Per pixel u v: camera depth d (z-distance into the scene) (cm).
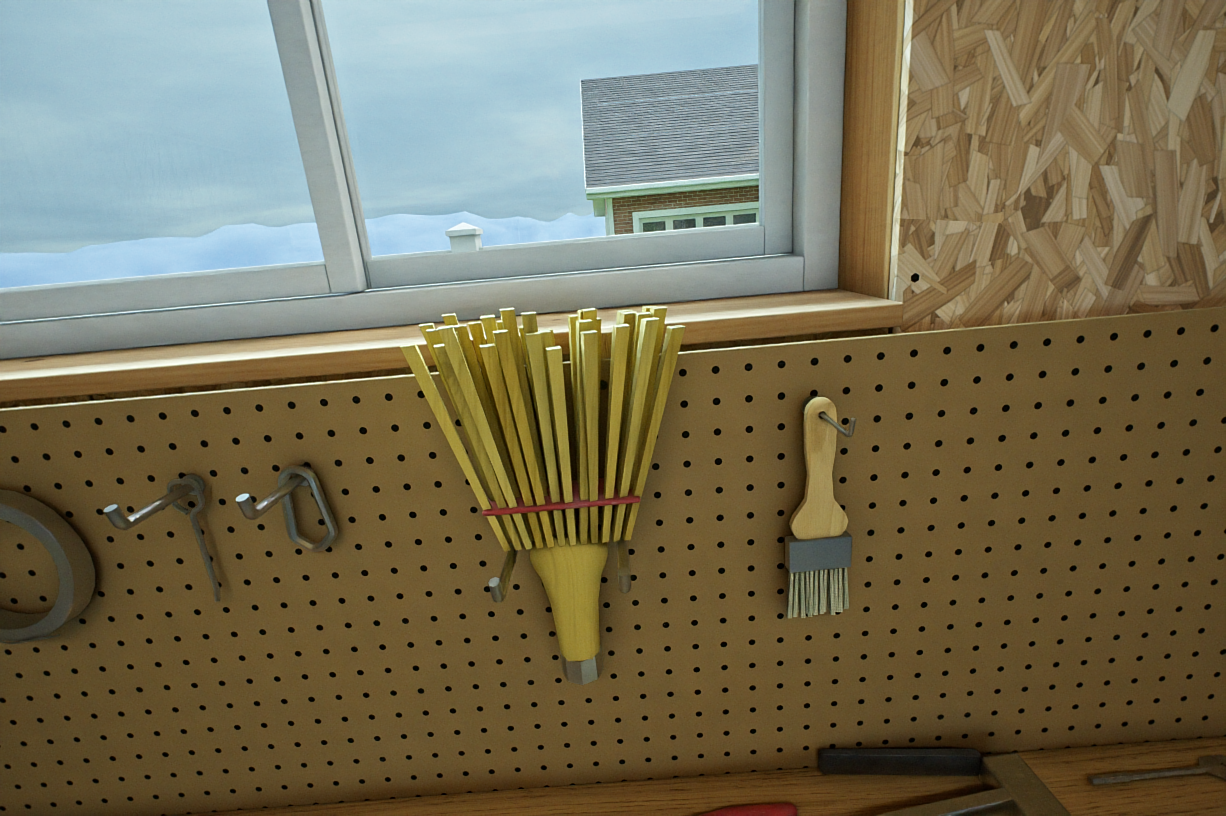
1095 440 45.3
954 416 44.5
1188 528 47.7
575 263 59.3
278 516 46.3
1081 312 46.7
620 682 51.6
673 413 44.2
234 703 51.7
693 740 53.6
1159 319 42.5
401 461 45.1
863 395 43.9
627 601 49.1
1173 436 45.3
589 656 44.8
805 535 45.0
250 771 54.0
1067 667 51.7
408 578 48.1
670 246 58.9
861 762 52.7
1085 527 47.5
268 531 46.7
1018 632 50.5
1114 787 50.3
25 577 47.7
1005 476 46.1
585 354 36.0
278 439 44.4
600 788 54.3
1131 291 46.3
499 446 41.1
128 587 48.1
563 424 38.4
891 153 44.5
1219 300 46.6
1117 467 46.0
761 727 53.3
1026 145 43.0
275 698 51.6
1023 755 54.0
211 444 44.4
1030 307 46.5
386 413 43.9
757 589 48.9
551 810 52.6
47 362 52.6
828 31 50.3
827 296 51.6
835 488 46.2
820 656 51.0
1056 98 42.1
